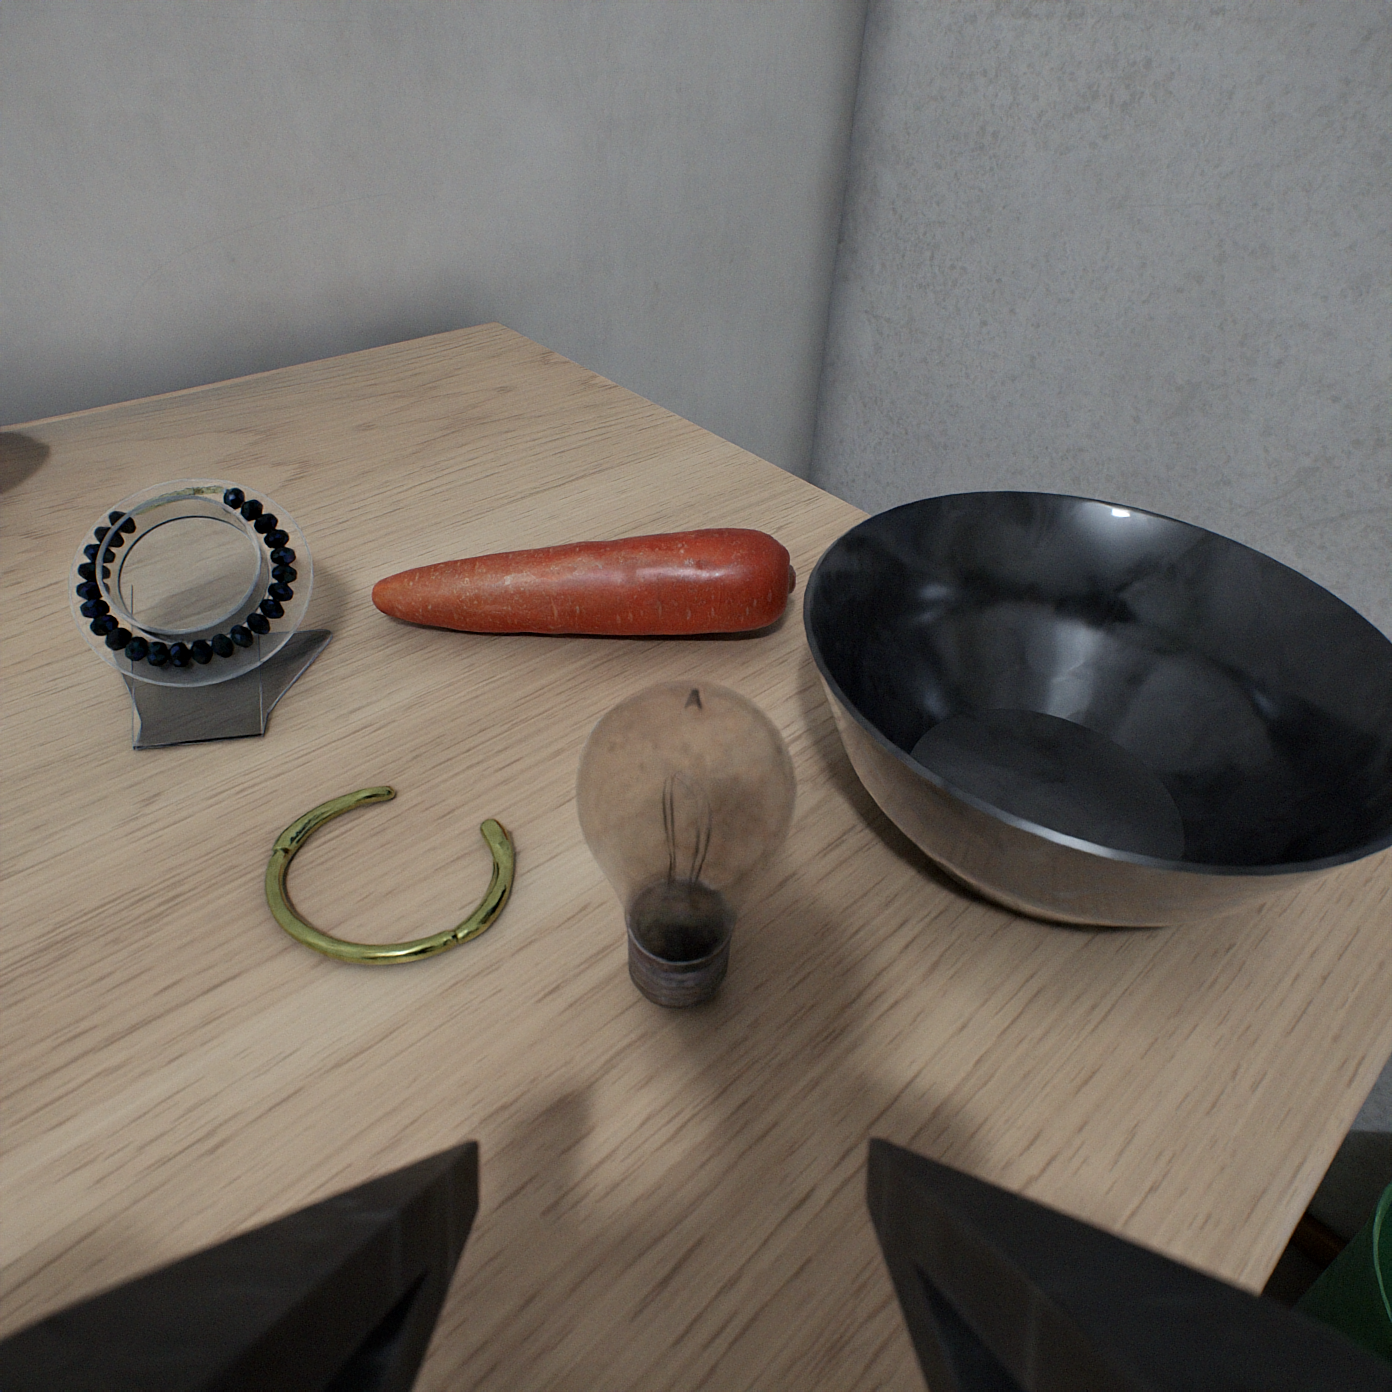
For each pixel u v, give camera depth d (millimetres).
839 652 291
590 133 636
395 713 329
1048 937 272
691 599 346
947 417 842
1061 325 732
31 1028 234
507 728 326
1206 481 700
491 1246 202
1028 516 331
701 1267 201
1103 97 648
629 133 656
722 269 775
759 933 267
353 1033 237
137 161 477
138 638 306
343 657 351
